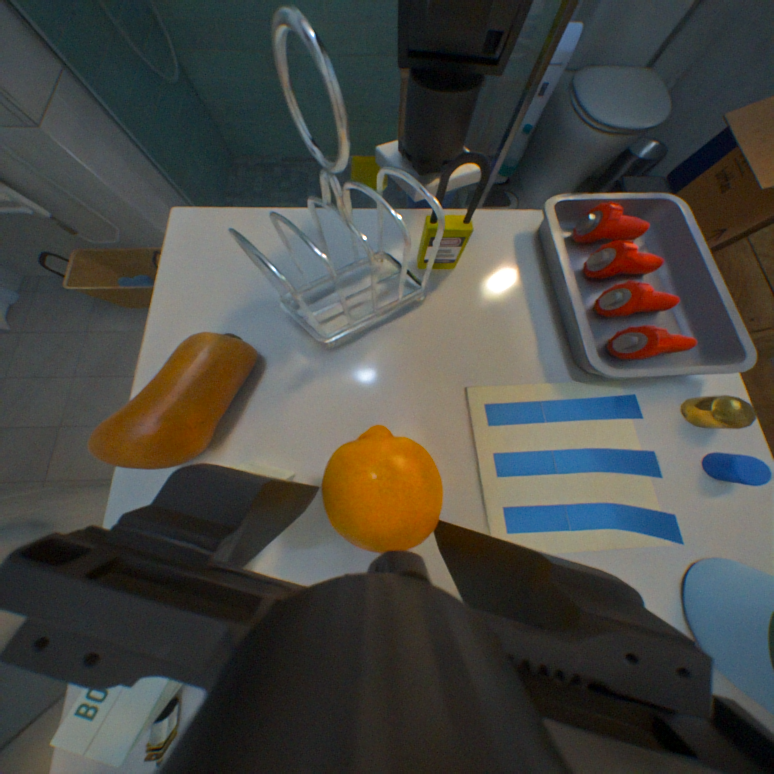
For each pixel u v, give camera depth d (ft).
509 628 0.170
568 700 0.166
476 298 0.708
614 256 0.630
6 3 1.711
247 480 0.230
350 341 0.665
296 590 0.194
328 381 0.637
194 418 0.481
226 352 0.513
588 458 0.597
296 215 0.760
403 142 0.721
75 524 1.903
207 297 0.685
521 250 0.752
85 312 3.621
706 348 0.656
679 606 0.538
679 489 0.597
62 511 2.195
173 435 0.452
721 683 0.507
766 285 2.007
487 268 0.733
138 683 0.385
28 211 2.403
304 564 0.537
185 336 0.655
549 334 0.687
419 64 0.544
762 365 2.040
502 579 0.263
